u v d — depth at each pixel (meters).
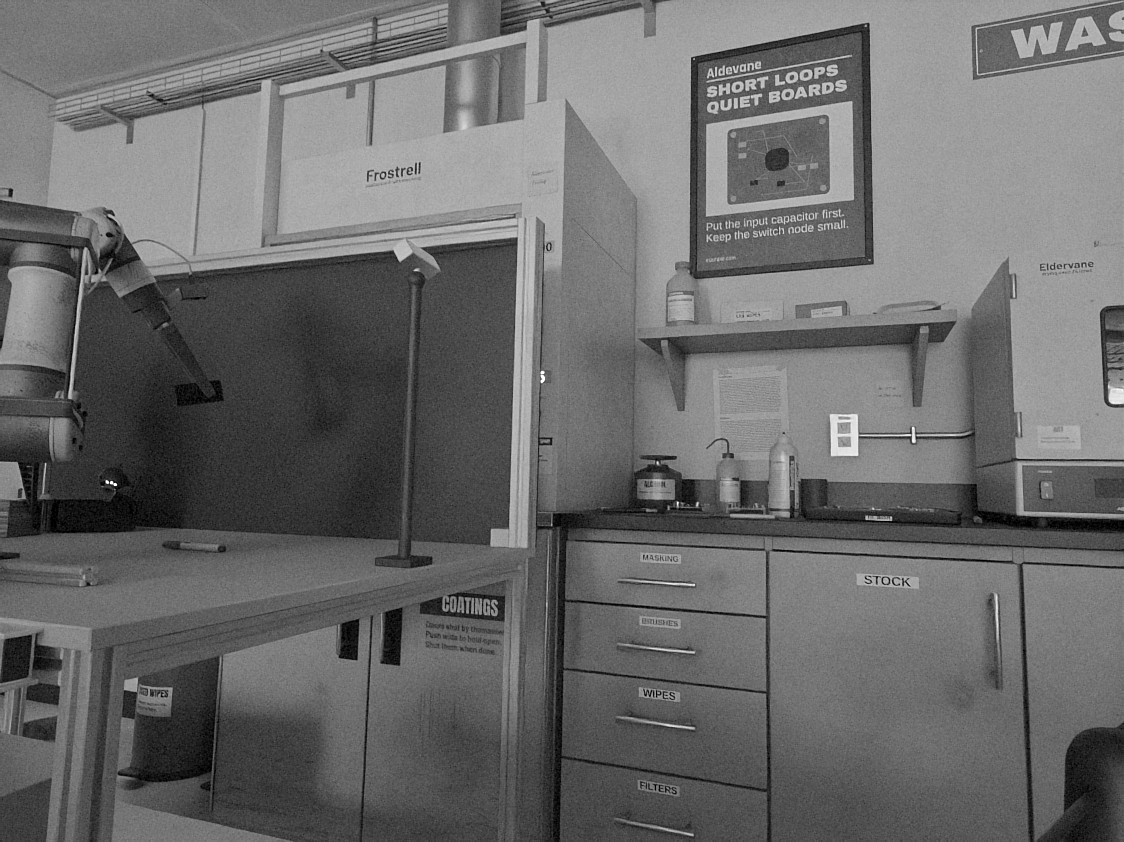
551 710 1.624
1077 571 1.295
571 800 1.581
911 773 1.356
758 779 1.450
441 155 1.935
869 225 2.078
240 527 1.652
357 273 1.610
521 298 1.420
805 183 2.161
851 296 2.087
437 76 2.682
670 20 2.372
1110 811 0.355
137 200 3.191
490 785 1.630
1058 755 1.278
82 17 2.842
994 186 1.983
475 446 1.468
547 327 1.708
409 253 1.040
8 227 0.881
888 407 2.023
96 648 0.567
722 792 1.471
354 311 1.603
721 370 2.193
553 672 1.638
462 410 1.486
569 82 2.483
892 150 2.087
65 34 2.953
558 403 1.680
